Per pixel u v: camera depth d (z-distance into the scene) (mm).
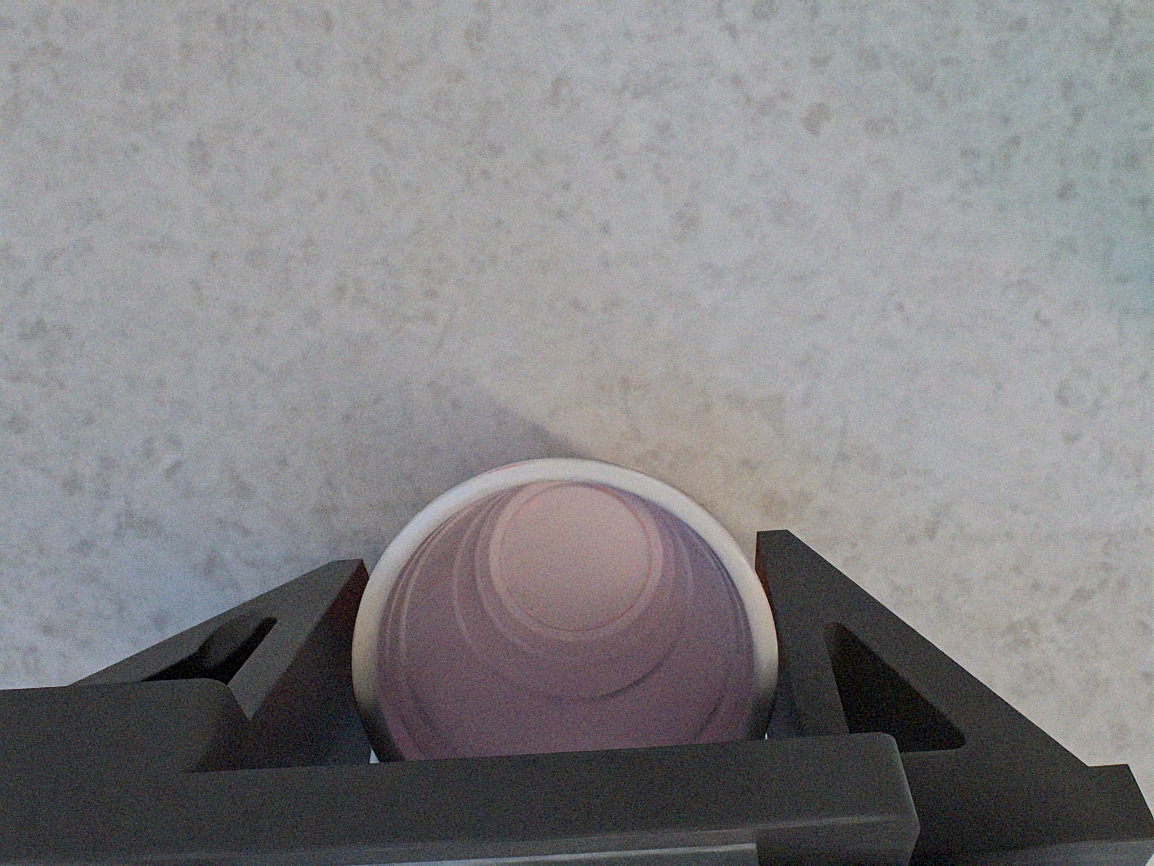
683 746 73
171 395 162
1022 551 162
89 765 76
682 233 157
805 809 69
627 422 161
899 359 159
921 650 108
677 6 152
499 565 164
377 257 158
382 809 71
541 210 157
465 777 73
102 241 159
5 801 74
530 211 157
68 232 158
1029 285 157
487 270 158
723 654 125
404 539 110
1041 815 92
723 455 161
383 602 112
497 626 159
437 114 155
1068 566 163
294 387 161
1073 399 159
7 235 159
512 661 153
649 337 159
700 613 139
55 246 159
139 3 153
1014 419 160
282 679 95
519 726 138
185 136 156
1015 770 95
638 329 159
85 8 154
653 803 70
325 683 108
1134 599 163
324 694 108
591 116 155
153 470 163
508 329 159
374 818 71
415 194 157
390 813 71
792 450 161
